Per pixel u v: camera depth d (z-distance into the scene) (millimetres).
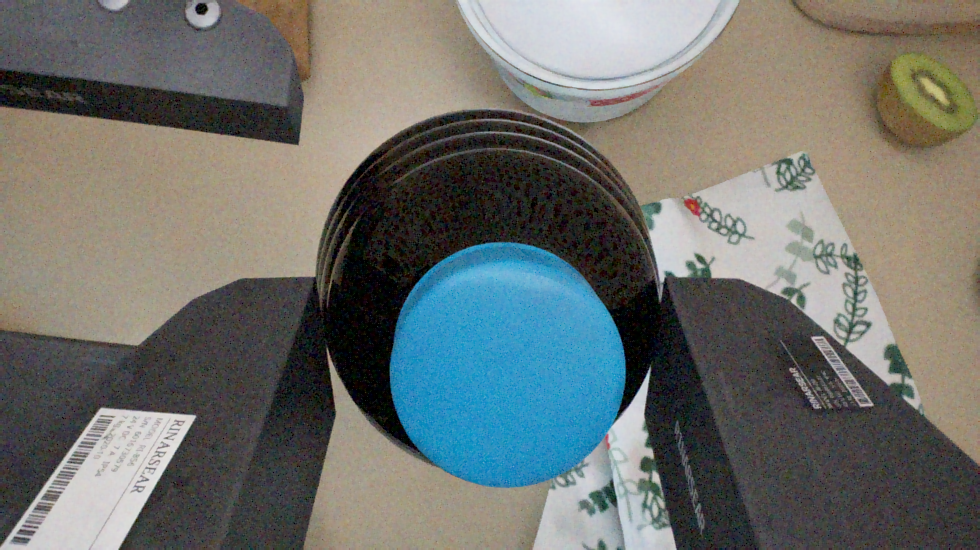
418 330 74
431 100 482
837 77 465
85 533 66
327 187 480
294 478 91
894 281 448
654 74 360
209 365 86
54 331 482
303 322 95
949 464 73
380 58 488
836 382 83
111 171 492
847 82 464
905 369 437
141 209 487
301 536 94
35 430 117
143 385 84
